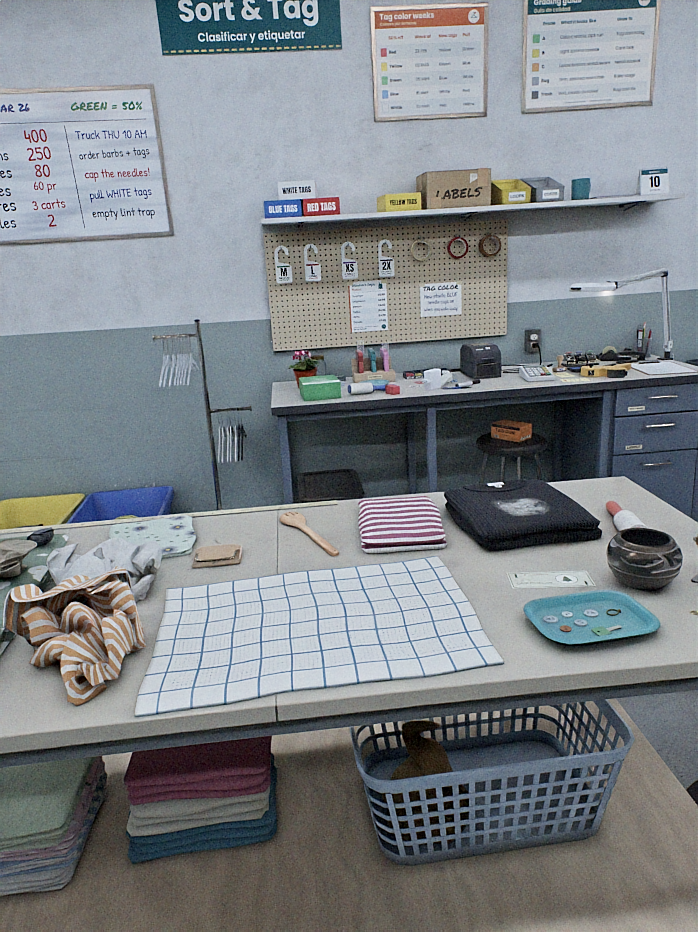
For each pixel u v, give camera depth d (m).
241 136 3.197
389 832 1.566
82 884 1.491
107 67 3.071
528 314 3.557
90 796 1.615
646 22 3.220
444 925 1.352
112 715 1.014
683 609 1.207
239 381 3.516
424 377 3.092
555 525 1.479
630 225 3.479
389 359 3.424
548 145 3.335
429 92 3.215
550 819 1.577
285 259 3.346
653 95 3.308
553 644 1.124
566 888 1.414
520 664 1.076
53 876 1.472
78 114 3.108
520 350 3.607
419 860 1.474
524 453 3.150
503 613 1.226
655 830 1.538
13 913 1.438
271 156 3.233
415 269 3.417
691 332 3.667
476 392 2.999
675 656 1.075
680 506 3.261
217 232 3.305
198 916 1.401
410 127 3.254
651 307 3.608
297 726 1.084
